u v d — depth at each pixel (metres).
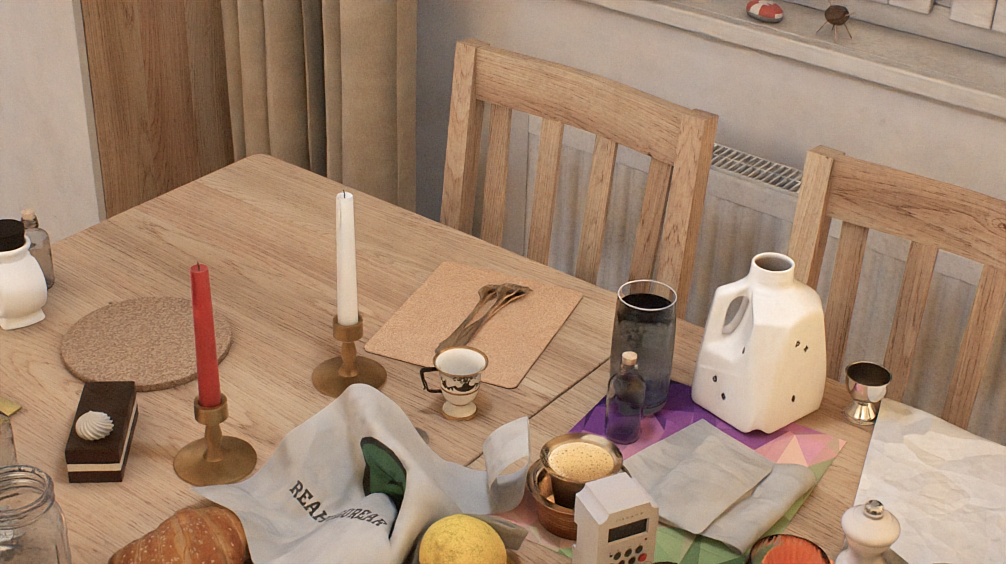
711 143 1.860
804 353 1.529
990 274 1.685
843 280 1.806
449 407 1.571
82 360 1.624
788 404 1.549
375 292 1.790
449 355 1.565
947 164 2.157
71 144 2.753
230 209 1.967
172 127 2.866
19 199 2.947
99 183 2.766
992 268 1.681
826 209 1.777
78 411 1.488
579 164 2.428
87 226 2.830
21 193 2.934
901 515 1.446
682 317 1.967
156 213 1.951
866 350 2.215
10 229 1.657
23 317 1.693
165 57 2.791
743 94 2.328
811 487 1.481
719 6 2.327
